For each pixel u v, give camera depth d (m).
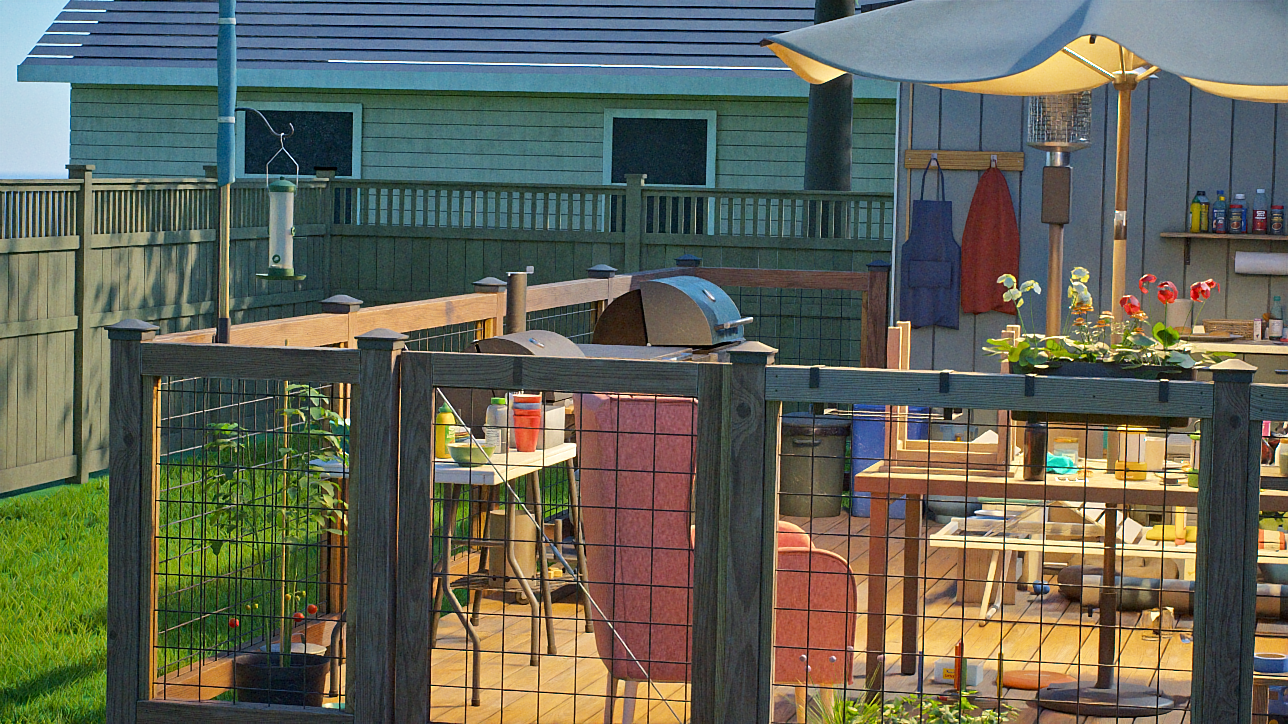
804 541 9.529
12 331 18.661
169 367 8.595
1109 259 15.136
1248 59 9.055
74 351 19.612
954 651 10.992
